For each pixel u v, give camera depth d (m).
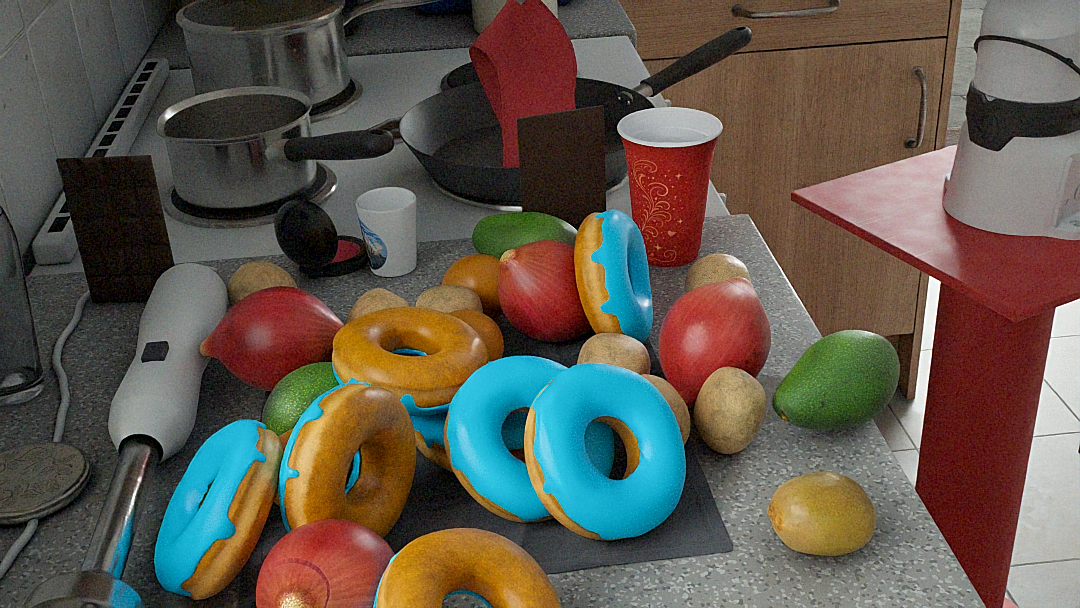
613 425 0.690
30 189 1.066
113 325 0.922
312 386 0.732
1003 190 1.280
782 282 0.933
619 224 0.820
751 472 0.727
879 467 0.725
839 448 0.744
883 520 0.683
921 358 2.524
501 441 0.684
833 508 0.634
